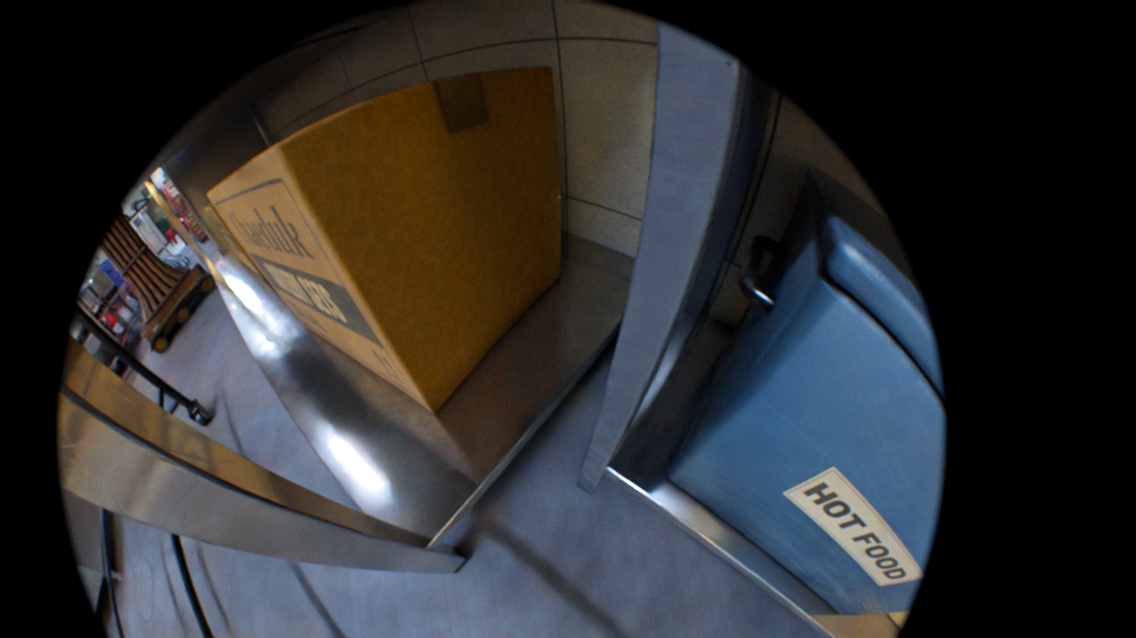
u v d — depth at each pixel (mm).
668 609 399
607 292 431
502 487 521
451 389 379
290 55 185
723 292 401
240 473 107
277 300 574
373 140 133
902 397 72
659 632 386
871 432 102
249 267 719
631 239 452
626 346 190
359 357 395
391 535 243
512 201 270
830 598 220
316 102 477
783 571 273
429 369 323
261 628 448
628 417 252
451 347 333
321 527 151
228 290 697
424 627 437
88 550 385
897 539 103
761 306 182
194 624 449
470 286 300
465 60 274
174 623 448
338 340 393
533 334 411
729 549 302
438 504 331
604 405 264
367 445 373
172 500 70
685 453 295
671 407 389
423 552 296
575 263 468
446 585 464
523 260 349
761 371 161
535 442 546
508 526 492
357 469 361
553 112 221
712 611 382
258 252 283
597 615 415
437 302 276
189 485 75
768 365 152
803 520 202
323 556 166
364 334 285
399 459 359
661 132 71
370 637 435
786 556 255
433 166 180
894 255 61
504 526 493
